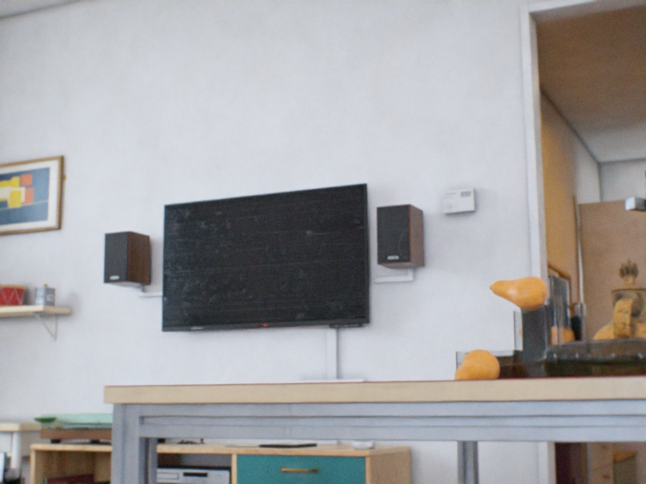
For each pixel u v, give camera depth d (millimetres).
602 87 6236
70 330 4566
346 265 3941
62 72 4820
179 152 4453
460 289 3803
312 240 4022
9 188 4841
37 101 4861
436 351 3806
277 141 4245
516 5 3875
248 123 4320
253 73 4348
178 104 4494
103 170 4621
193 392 1400
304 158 4176
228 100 4382
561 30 5275
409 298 3885
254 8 4397
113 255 4279
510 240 3747
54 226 4669
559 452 4464
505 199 3779
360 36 4149
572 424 1179
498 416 1221
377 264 3761
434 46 3999
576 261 6961
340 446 3738
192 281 4236
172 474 3751
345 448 3566
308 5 4280
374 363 3907
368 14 4149
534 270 3679
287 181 4195
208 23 4491
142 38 4640
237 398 1367
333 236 3984
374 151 4043
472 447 2808
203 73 4461
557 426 1177
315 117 4183
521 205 3749
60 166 4708
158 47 4592
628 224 6908
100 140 4655
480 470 3666
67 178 4707
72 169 4702
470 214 3830
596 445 5042
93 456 4362
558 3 3792
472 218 3824
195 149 4418
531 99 3781
